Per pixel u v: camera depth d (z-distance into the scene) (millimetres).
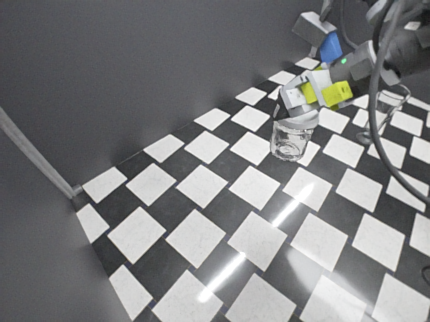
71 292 256
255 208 543
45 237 289
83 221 524
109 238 497
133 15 443
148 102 594
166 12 487
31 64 368
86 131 516
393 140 687
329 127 730
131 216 533
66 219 431
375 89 165
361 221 513
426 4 168
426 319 373
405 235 485
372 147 668
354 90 260
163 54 544
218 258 467
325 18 263
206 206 549
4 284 157
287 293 420
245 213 535
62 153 503
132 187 588
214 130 729
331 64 280
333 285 426
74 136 502
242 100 835
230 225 516
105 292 367
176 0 486
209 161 643
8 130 382
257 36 740
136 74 525
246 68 797
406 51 207
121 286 431
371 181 587
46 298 200
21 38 336
